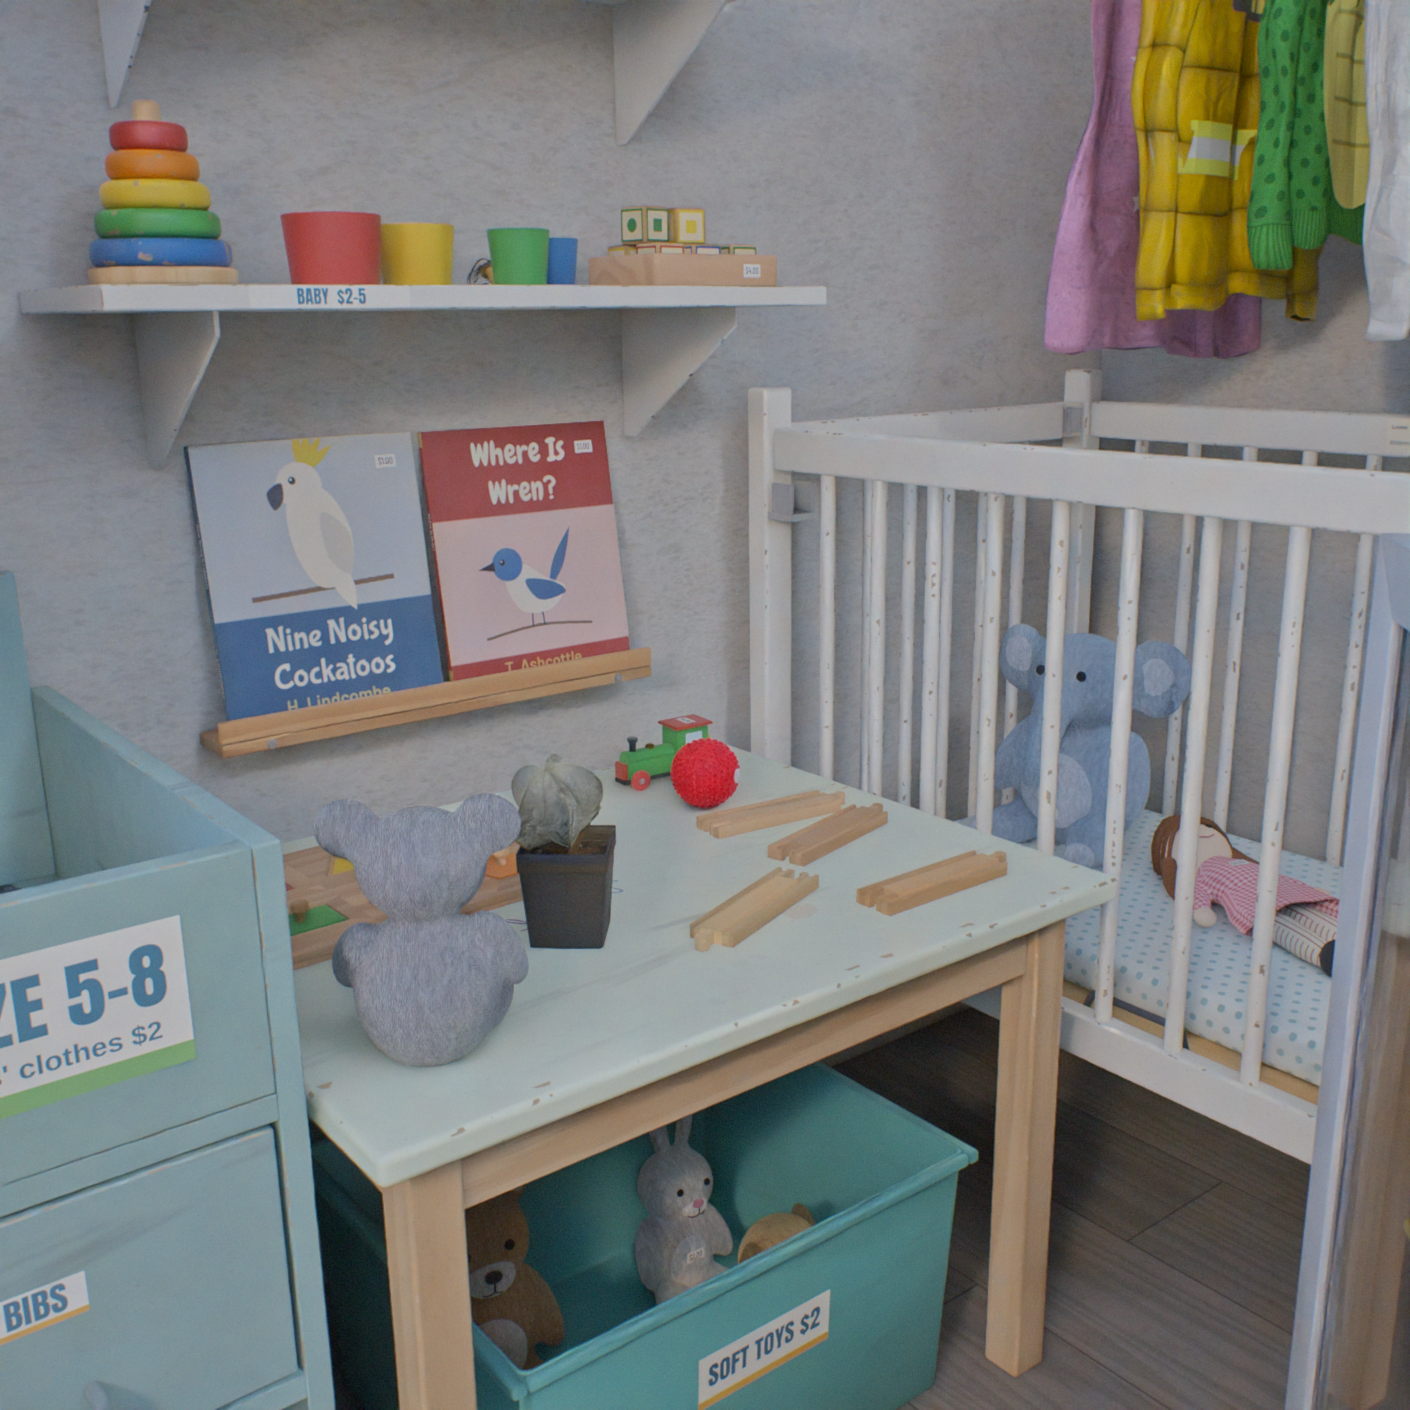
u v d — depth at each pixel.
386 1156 0.860
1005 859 1.293
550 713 1.579
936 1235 1.316
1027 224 1.885
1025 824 1.762
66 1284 0.832
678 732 1.524
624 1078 0.960
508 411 1.474
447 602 1.439
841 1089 1.429
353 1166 1.357
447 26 1.354
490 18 1.378
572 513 1.521
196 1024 0.849
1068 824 1.734
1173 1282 1.519
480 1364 1.061
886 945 1.137
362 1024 0.953
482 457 1.454
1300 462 1.827
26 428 1.201
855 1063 1.971
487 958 0.952
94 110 1.185
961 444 1.376
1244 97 1.533
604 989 1.069
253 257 1.287
